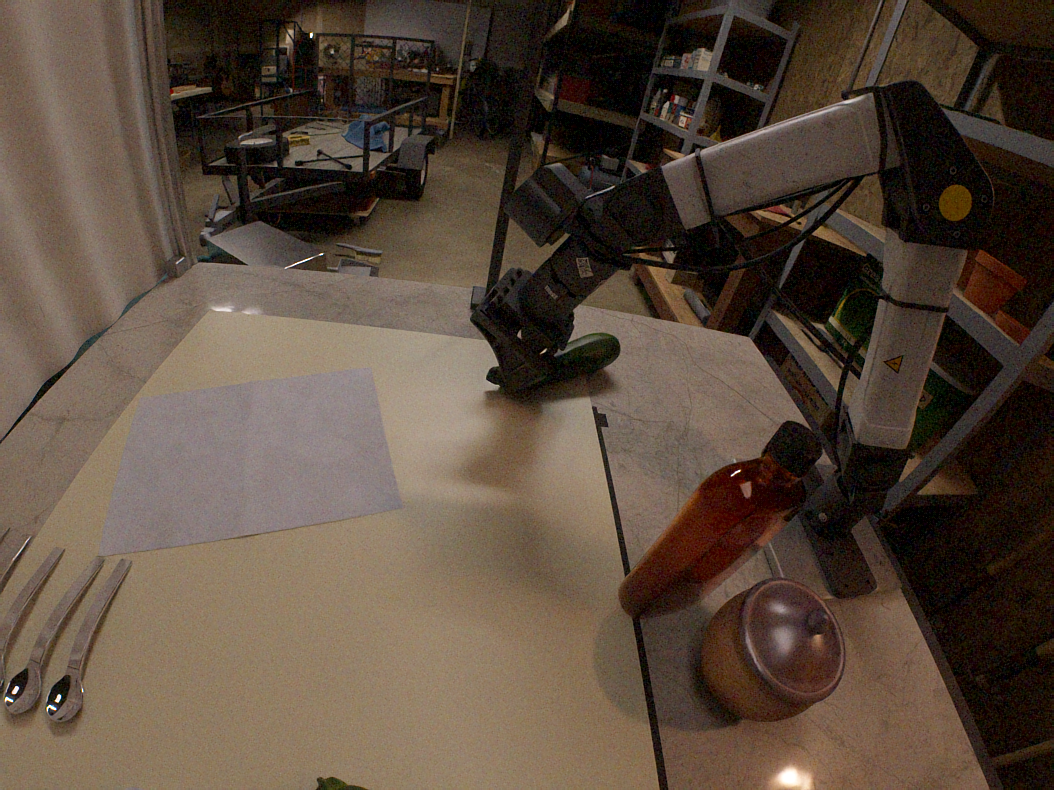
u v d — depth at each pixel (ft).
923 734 0.891
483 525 1.286
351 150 8.488
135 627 0.783
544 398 1.782
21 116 0.849
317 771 0.697
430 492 1.335
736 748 0.879
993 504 2.916
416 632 1.000
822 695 0.753
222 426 1.322
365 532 1.180
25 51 0.761
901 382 1.025
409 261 7.705
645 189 1.065
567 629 1.085
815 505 1.423
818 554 1.346
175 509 1.054
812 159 0.862
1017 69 2.454
